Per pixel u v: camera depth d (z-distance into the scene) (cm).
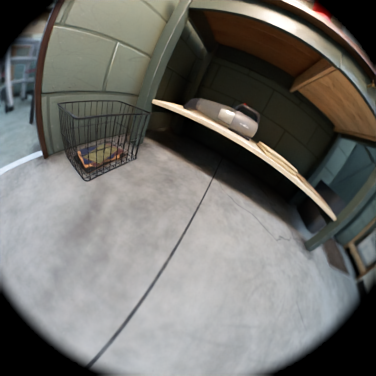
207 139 96.6
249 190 64.7
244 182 70.7
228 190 55.5
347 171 51.1
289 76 45.4
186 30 40.1
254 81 62.5
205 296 17.6
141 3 14.0
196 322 12.3
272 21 12.3
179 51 50.9
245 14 14.4
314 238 37.1
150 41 33.2
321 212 41.9
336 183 61.0
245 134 49.9
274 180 85.4
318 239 34.2
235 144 88.9
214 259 25.9
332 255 38.7
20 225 9.5
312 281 21.9
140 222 27.4
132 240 23.0
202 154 79.3
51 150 27.3
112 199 28.9
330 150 47.8
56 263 10.8
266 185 84.9
